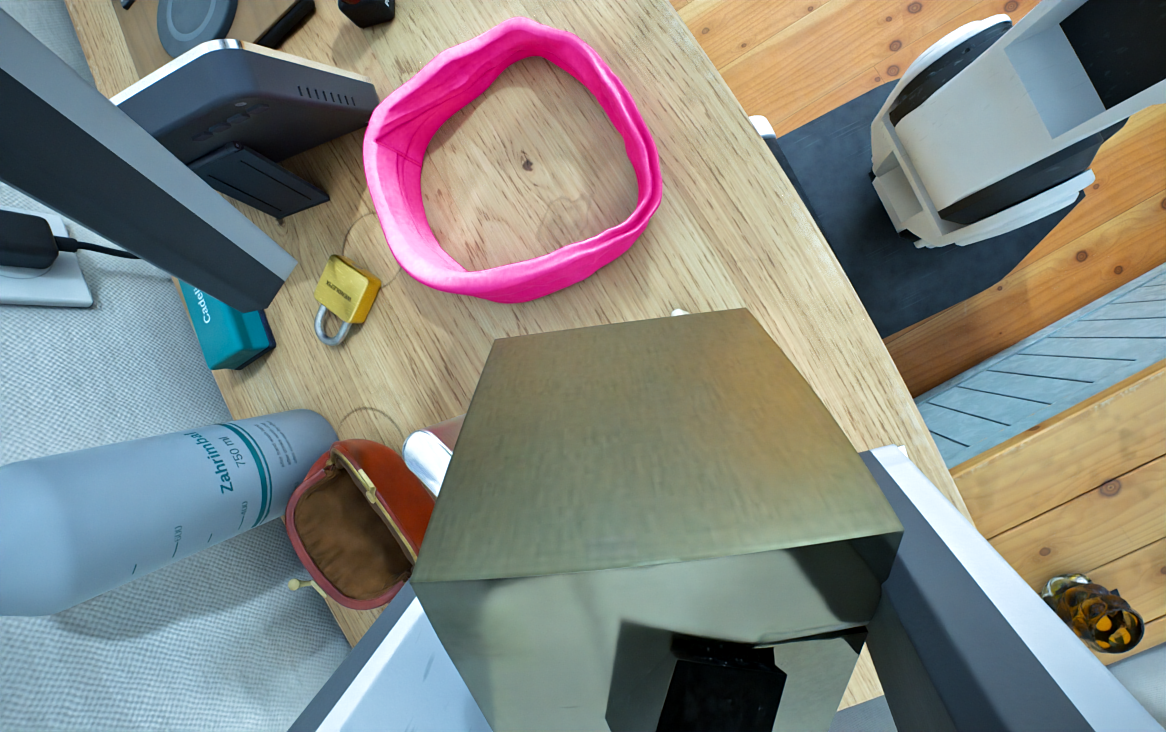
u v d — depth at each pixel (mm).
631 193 259
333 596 251
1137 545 523
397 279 300
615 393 52
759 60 986
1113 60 277
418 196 285
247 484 243
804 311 243
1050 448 543
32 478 160
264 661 296
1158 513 514
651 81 250
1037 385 675
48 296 273
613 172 260
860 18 925
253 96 186
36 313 269
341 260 292
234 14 298
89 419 271
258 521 258
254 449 254
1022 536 559
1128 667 539
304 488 265
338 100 239
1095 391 559
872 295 829
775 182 240
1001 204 374
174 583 272
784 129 989
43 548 154
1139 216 826
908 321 817
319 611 353
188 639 263
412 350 301
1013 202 368
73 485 169
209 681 261
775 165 239
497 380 59
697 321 66
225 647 279
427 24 280
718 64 1009
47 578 155
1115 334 666
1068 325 802
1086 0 273
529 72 267
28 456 234
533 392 55
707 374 54
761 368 53
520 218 276
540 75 265
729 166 245
